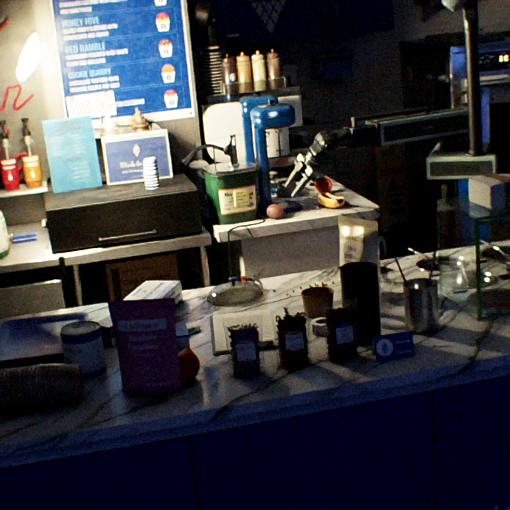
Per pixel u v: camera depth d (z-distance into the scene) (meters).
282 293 3.023
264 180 4.027
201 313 2.907
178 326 2.544
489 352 2.413
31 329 2.892
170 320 2.311
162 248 3.873
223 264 4.409
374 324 2.535
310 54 7.098
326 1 6.686
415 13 7.204
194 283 4.140
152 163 3.940
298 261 3.976
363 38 7.159
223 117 4.529
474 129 3.779
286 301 2.944
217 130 4.537
